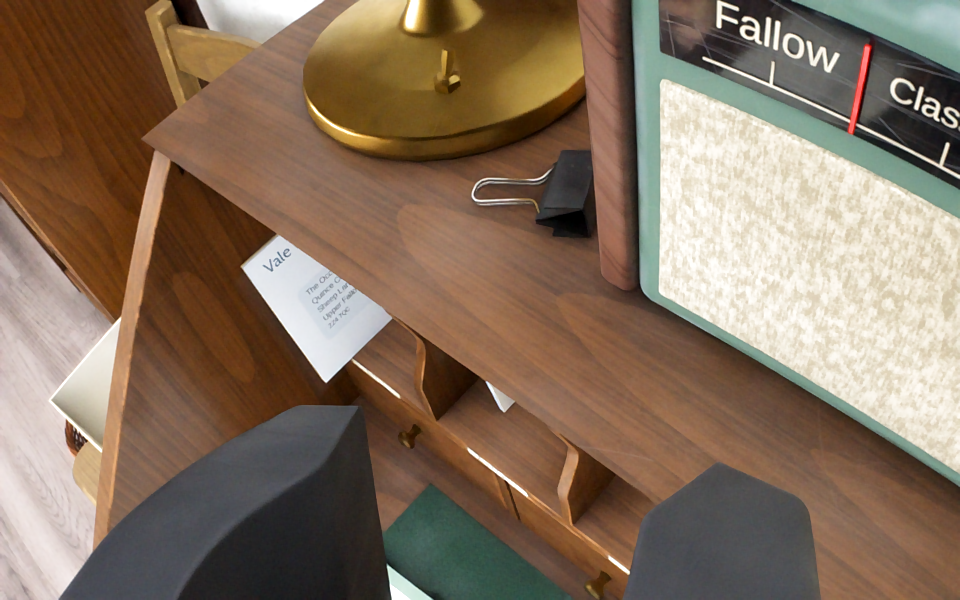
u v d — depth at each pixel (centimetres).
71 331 181.2
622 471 26.3
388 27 35.7
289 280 50.2
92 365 94.1
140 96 91.2
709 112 18.9
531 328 29.5
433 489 60.0
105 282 103.5
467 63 33.8
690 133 20.0
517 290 30.5
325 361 55.0
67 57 79.9
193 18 88.1
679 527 10.6
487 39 34.2
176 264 43.7
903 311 19.3
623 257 26.7
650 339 28.6
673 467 26.1
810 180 18.3
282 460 11.9
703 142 19.9
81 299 185.8
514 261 31.1
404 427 61.6
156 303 44.1
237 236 46.1
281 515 11.2
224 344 50.3
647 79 19.7
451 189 33.6
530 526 56.1
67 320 183.3
